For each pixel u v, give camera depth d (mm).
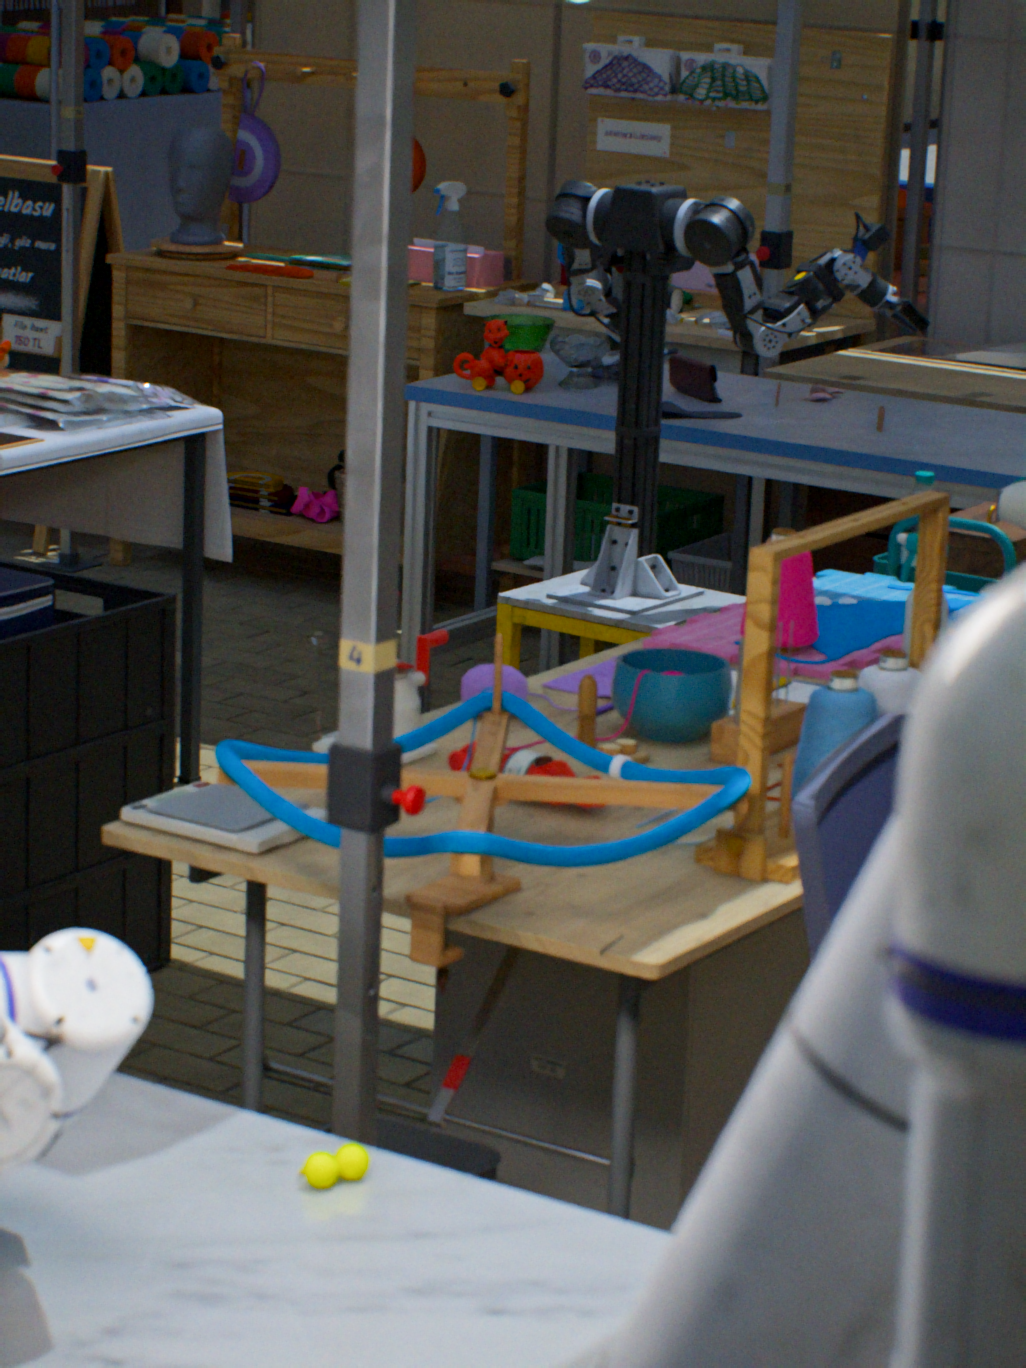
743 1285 1524
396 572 3273
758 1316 1523
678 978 4256
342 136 8734
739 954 4346
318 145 8779
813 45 7848
